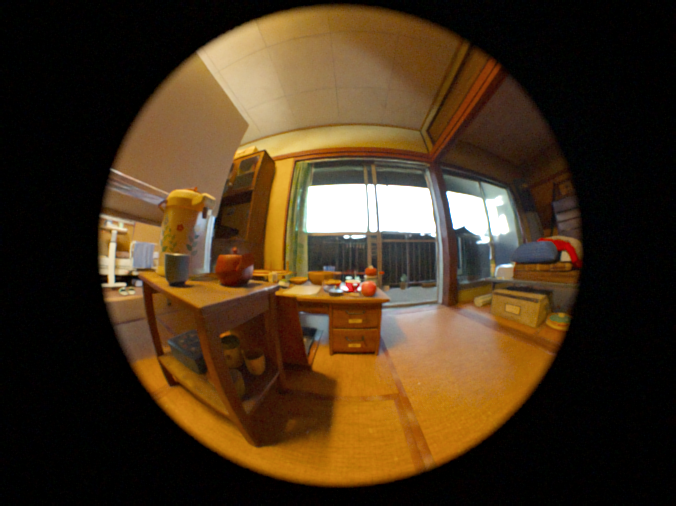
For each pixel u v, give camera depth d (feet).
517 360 0.622
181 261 0.604
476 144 4.130
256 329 1.419
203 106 1.181
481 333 1.686
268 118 4.013
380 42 1.258
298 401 0.936
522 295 1.444
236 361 0.900
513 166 3.986
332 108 3.937
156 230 4.038
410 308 4.047
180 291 0.498
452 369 1.144
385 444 0.406
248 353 0.988
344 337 1.969
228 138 2.224
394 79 2.460
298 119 4.363
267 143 4.962
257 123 4.125
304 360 1.483
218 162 2.159
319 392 1.116
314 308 2.063
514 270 2.023
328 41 1.318
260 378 0.847
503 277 2.361
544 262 1.064
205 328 0.433
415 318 3.234
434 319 2.948
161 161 0.873
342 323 2.003
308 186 4.699
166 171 1.024
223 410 0.367
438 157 3.934
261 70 1.892
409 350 1.892
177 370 0.460
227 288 0.817
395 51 1.459
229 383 0.434
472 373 0.909
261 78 2.183
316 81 2.711
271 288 1.101
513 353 0.782
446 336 2.039
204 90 0.975
